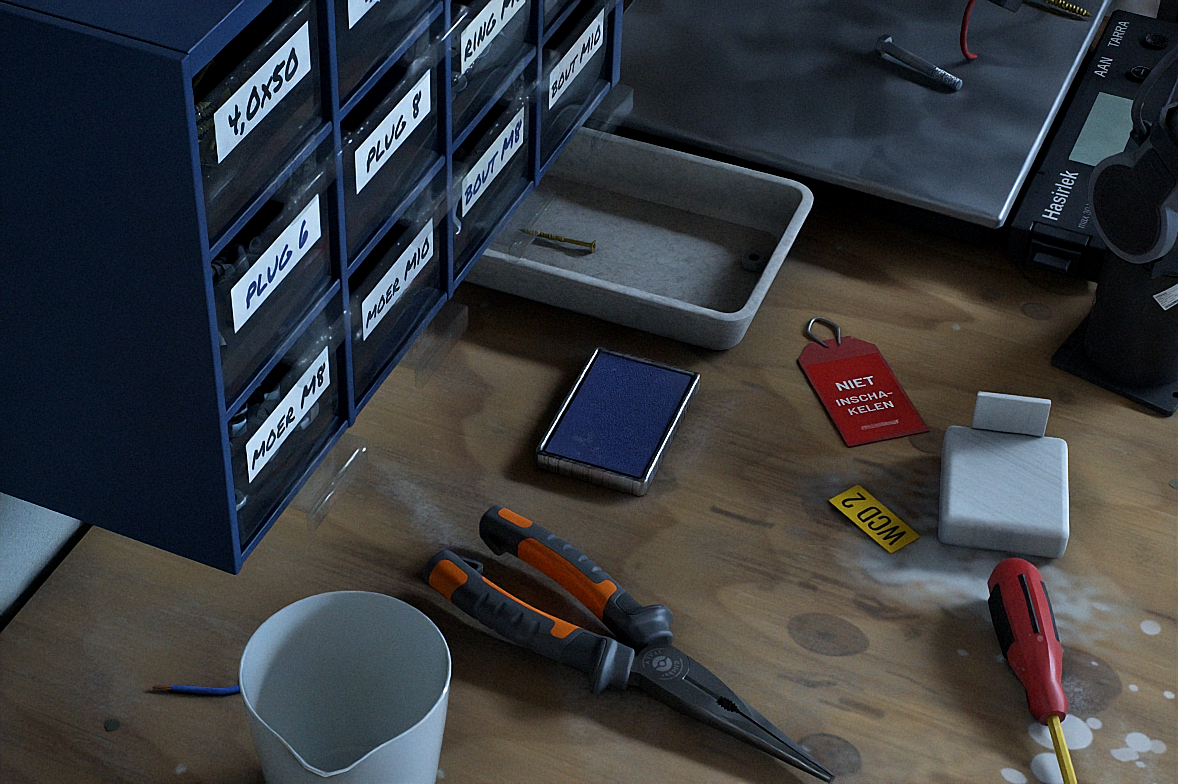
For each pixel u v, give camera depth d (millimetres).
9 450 941
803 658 1121
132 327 858
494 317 1315
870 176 1364
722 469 1223
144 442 900
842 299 1340
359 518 1185
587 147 1406
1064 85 1451
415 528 1181
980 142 1396
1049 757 1077
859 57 1465
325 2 853
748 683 1107
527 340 1301
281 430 934
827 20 1498
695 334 1290
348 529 1179
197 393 867
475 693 1096
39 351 891
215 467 891
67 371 892
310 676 1031
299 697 1033
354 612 1016
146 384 876
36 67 791
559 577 1137
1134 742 1086
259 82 822
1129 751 1082
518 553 1150
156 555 1159
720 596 1151
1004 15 1511
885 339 1313
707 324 1279
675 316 1285
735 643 1127
